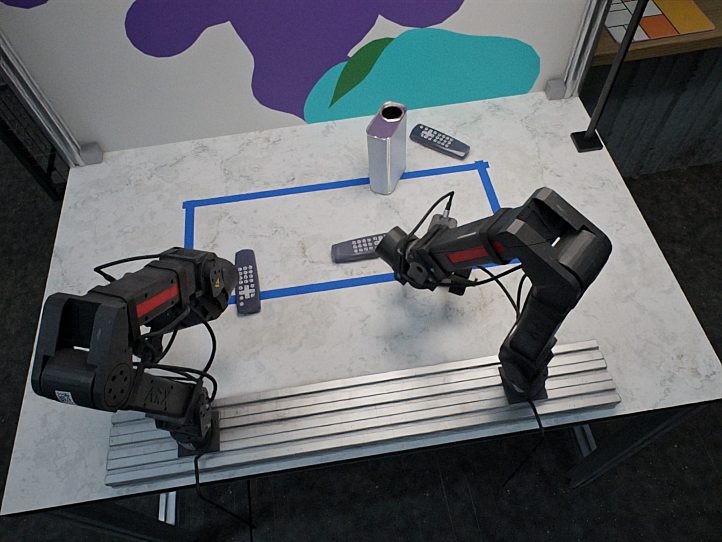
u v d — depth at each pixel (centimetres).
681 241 220.8
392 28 119.2
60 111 124.6
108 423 99.0
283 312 109.6
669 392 97.1
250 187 128.0
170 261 75.9
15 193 252.7
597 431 182.0
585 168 126.1
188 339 107.4
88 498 92.2
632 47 140.9
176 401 77.3
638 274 110.4
